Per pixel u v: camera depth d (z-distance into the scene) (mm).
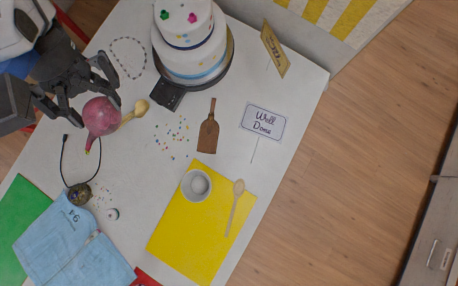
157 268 598
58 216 614
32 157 648
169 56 535
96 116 352
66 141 655
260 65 686
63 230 611
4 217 616
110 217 600
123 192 631
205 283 588
